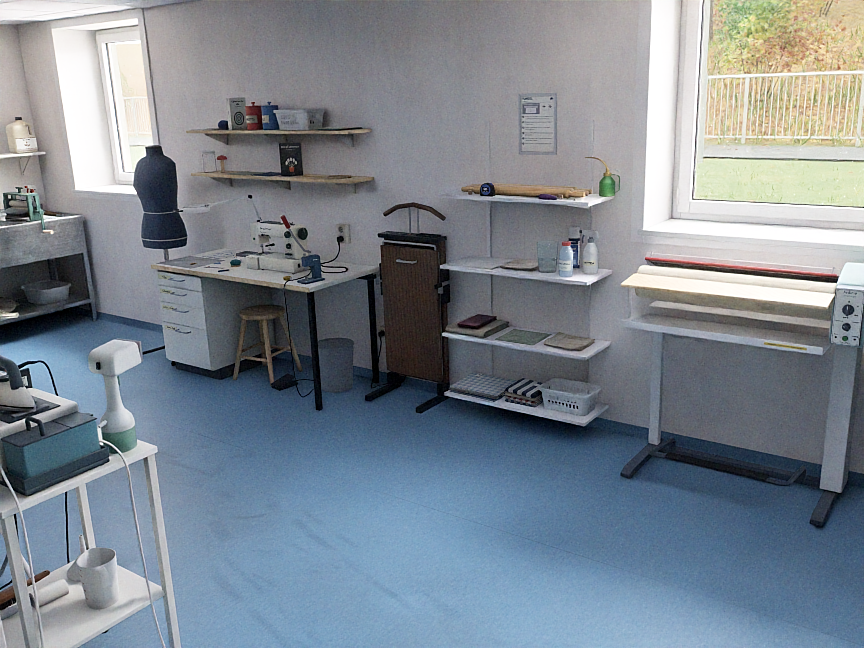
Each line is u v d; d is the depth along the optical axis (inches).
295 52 198.54
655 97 154.00
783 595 116.60
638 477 152.86
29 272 277.36
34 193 253.87
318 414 188.03
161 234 220.77
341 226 201.37
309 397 198.73
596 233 159.20
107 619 95.89
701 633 109.19
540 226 171.51
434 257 183.62
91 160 268.60
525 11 161.76
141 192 219.17
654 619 112.36
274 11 199.21
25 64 265.74
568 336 169.92
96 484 157.49
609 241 163.38
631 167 157.05
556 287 172.85
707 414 160.36
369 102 189.34
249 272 198.39
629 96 153.91
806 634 108.29
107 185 273.62
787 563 124.24
